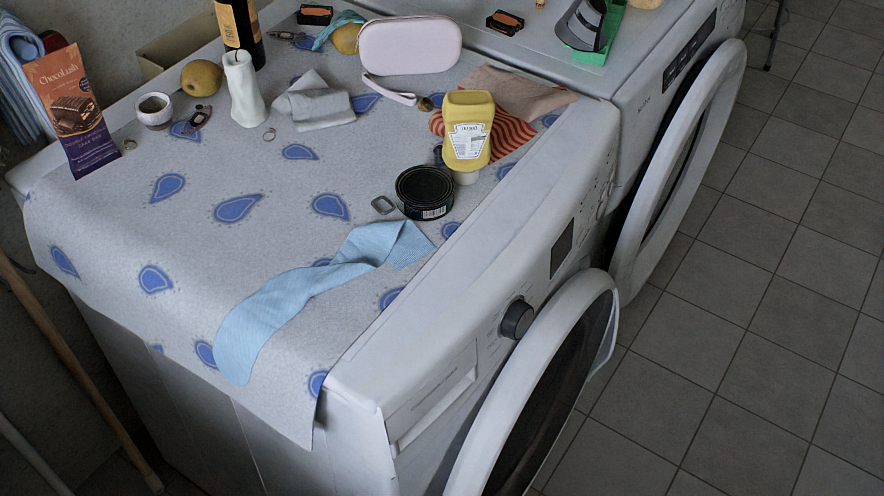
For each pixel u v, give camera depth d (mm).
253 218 1069
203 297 977
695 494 1823
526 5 1471
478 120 1028
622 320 2165
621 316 2174
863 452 1902
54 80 1000
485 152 1077
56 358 1573
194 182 1116
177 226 1054
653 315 2178
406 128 1203
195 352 1012
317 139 1181
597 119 1232
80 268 1075
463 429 1156
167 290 997
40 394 1579
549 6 1469
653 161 1449
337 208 1084
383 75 1289
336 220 1068
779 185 2547
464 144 1060
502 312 1023
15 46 1088
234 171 1132
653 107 1398
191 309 982
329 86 1274
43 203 1090
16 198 1156
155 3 1396
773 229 2411
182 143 1173
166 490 1813
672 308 2196
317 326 942
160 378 1345
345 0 1500
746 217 2445
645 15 1453
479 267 1020
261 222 1064
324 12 1397
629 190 1472
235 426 1260
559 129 1215
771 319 2174
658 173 1446
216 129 1193
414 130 1200
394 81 1285
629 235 1498
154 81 1284
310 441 951
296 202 1091
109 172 1127
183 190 1104
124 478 1830
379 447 944
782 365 2071
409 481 1057
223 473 1547
